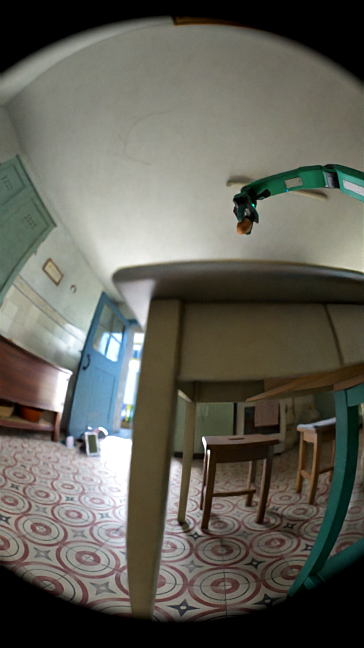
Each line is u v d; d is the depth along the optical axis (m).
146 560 0.060
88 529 0.239
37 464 0.576
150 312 0.242
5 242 0.774
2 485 0.211
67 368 2.040
